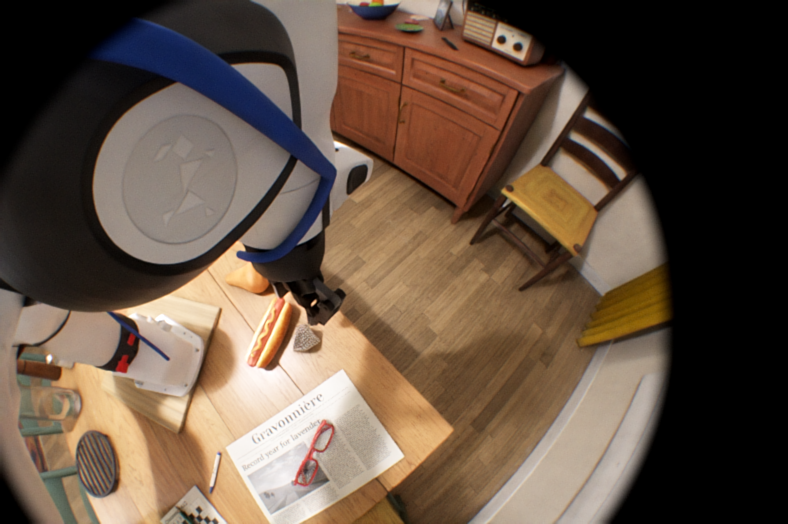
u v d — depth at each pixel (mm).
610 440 585
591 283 1097
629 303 744
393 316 1242
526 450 940
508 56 541
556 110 706
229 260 586
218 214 67
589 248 1002
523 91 519
